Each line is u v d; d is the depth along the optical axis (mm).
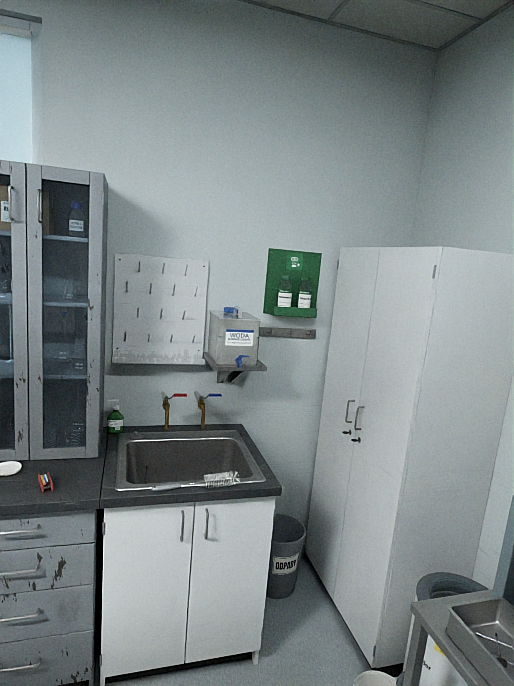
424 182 2404
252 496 1767
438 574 1867
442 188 2263
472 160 2069
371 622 1950
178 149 2078
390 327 1877
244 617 1906
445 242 2229
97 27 1892
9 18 1843
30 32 1845
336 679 1964
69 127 1938
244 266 2279
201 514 1749
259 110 2143
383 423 1906
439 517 1864
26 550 1585
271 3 2025
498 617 1333
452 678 1605
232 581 1852
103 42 1909
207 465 2223
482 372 1770
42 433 1820
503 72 1909
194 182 2128
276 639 2145
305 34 2130
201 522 1756
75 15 1861
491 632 1296
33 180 1628
